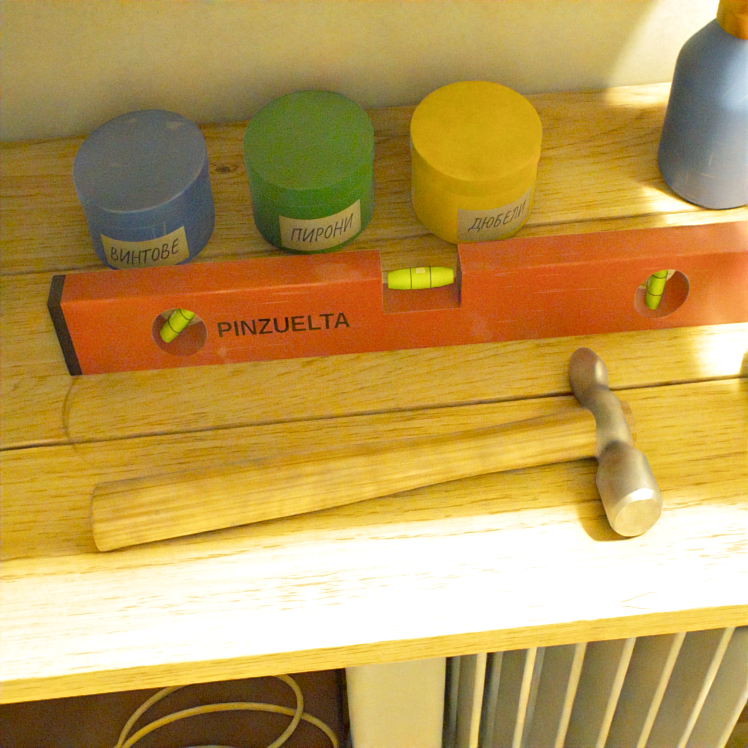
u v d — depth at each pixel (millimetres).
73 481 543
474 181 603
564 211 657
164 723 1015
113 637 487
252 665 487
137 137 637
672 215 651
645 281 617
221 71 705
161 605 497
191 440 557
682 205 657
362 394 572
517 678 787
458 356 586
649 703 816
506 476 535
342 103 651
